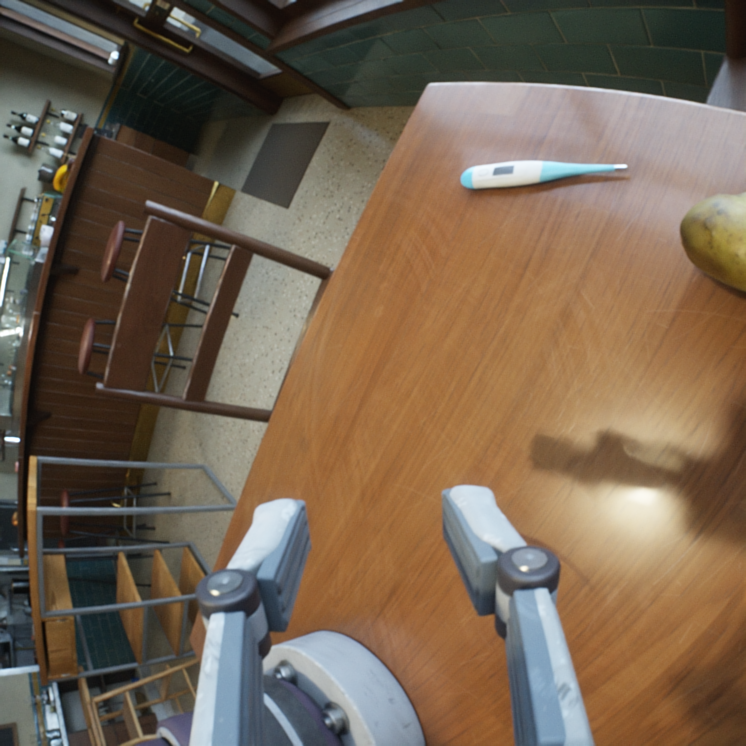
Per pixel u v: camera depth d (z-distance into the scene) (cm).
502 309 24.5
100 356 247.6
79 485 276.0
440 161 29.8
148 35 165.5
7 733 179.0
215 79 202.6
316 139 191.5
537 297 22.9
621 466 18.3
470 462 24.4
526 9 63.7
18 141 263.9
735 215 11.6
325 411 34.7
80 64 253.9
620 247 19.7
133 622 164.1
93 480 283.1
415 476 27.1
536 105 24.3
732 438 14.7
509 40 77.1
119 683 273.1
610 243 20.1
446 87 30.6
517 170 23.6
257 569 7.3
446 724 21.6
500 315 24.5
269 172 223.0
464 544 8.0
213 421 220.2
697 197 16.8
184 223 65.2
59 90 272.7
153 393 74.8
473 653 21.6
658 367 17.7
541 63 80.3
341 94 161.8
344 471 32.0
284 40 115.4
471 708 20.7
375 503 29.2
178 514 245.5
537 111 24.2
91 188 195.8
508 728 18.8
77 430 257.6
